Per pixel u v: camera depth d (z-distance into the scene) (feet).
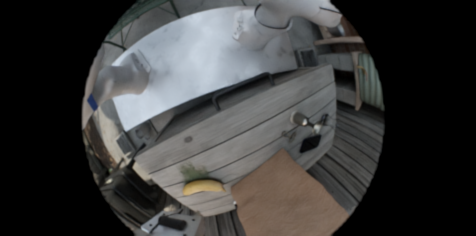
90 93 0.244
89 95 0.236
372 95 1.051
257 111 1.014
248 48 1.346
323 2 0.189
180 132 0.924
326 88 1.142
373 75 0.793
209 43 1.237
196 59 1.277
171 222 0.331
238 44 1.318
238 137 1.058
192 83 1.371
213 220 1.633
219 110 1.005
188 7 1.672
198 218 0.467
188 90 1.388
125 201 0.906
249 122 1.032
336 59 1.946
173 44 1.122
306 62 2.714
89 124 1.557
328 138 1.518
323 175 1.531
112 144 2.240
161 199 2.472
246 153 1.143
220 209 1.467
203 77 1.378
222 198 1.348
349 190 0.829
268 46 1.401
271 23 0.663
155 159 0.944
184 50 1.195
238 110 0.972
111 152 2.288
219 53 1.315
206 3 1.733
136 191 1.393
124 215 0.589
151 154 0.917
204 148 1.020
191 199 1.247
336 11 0.176
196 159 1.041
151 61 1.115
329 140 1.555
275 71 1.553
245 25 0.992
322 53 2.890
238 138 1.062
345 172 1.200
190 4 1.640
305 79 1.022
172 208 2.094
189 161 1.033
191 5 1.663
